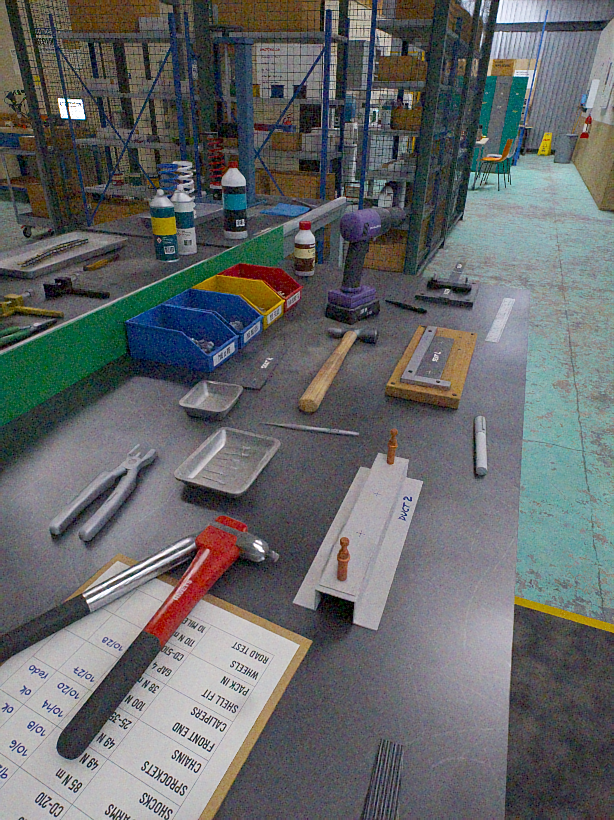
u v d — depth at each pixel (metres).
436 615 0.509
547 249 5.688
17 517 0.611
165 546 0.577
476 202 8.288
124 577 0.512
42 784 0.375
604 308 4.063
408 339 1.099
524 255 5.439
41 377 0.826
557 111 15.930
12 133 6.739
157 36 4.100
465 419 0.826
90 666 0.452
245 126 2.236
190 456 0.688
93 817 0.359
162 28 4.126
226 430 0.747
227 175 1.741
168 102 8.230
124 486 0.639
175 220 1.532
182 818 0.359
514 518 0.631
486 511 0.640
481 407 0.860
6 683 0.437
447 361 0.962
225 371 0.950
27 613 0.500
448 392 0.859
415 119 3.869
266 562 0.561
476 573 0.555
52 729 0.407
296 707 0.429
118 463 0.705
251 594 0.524
